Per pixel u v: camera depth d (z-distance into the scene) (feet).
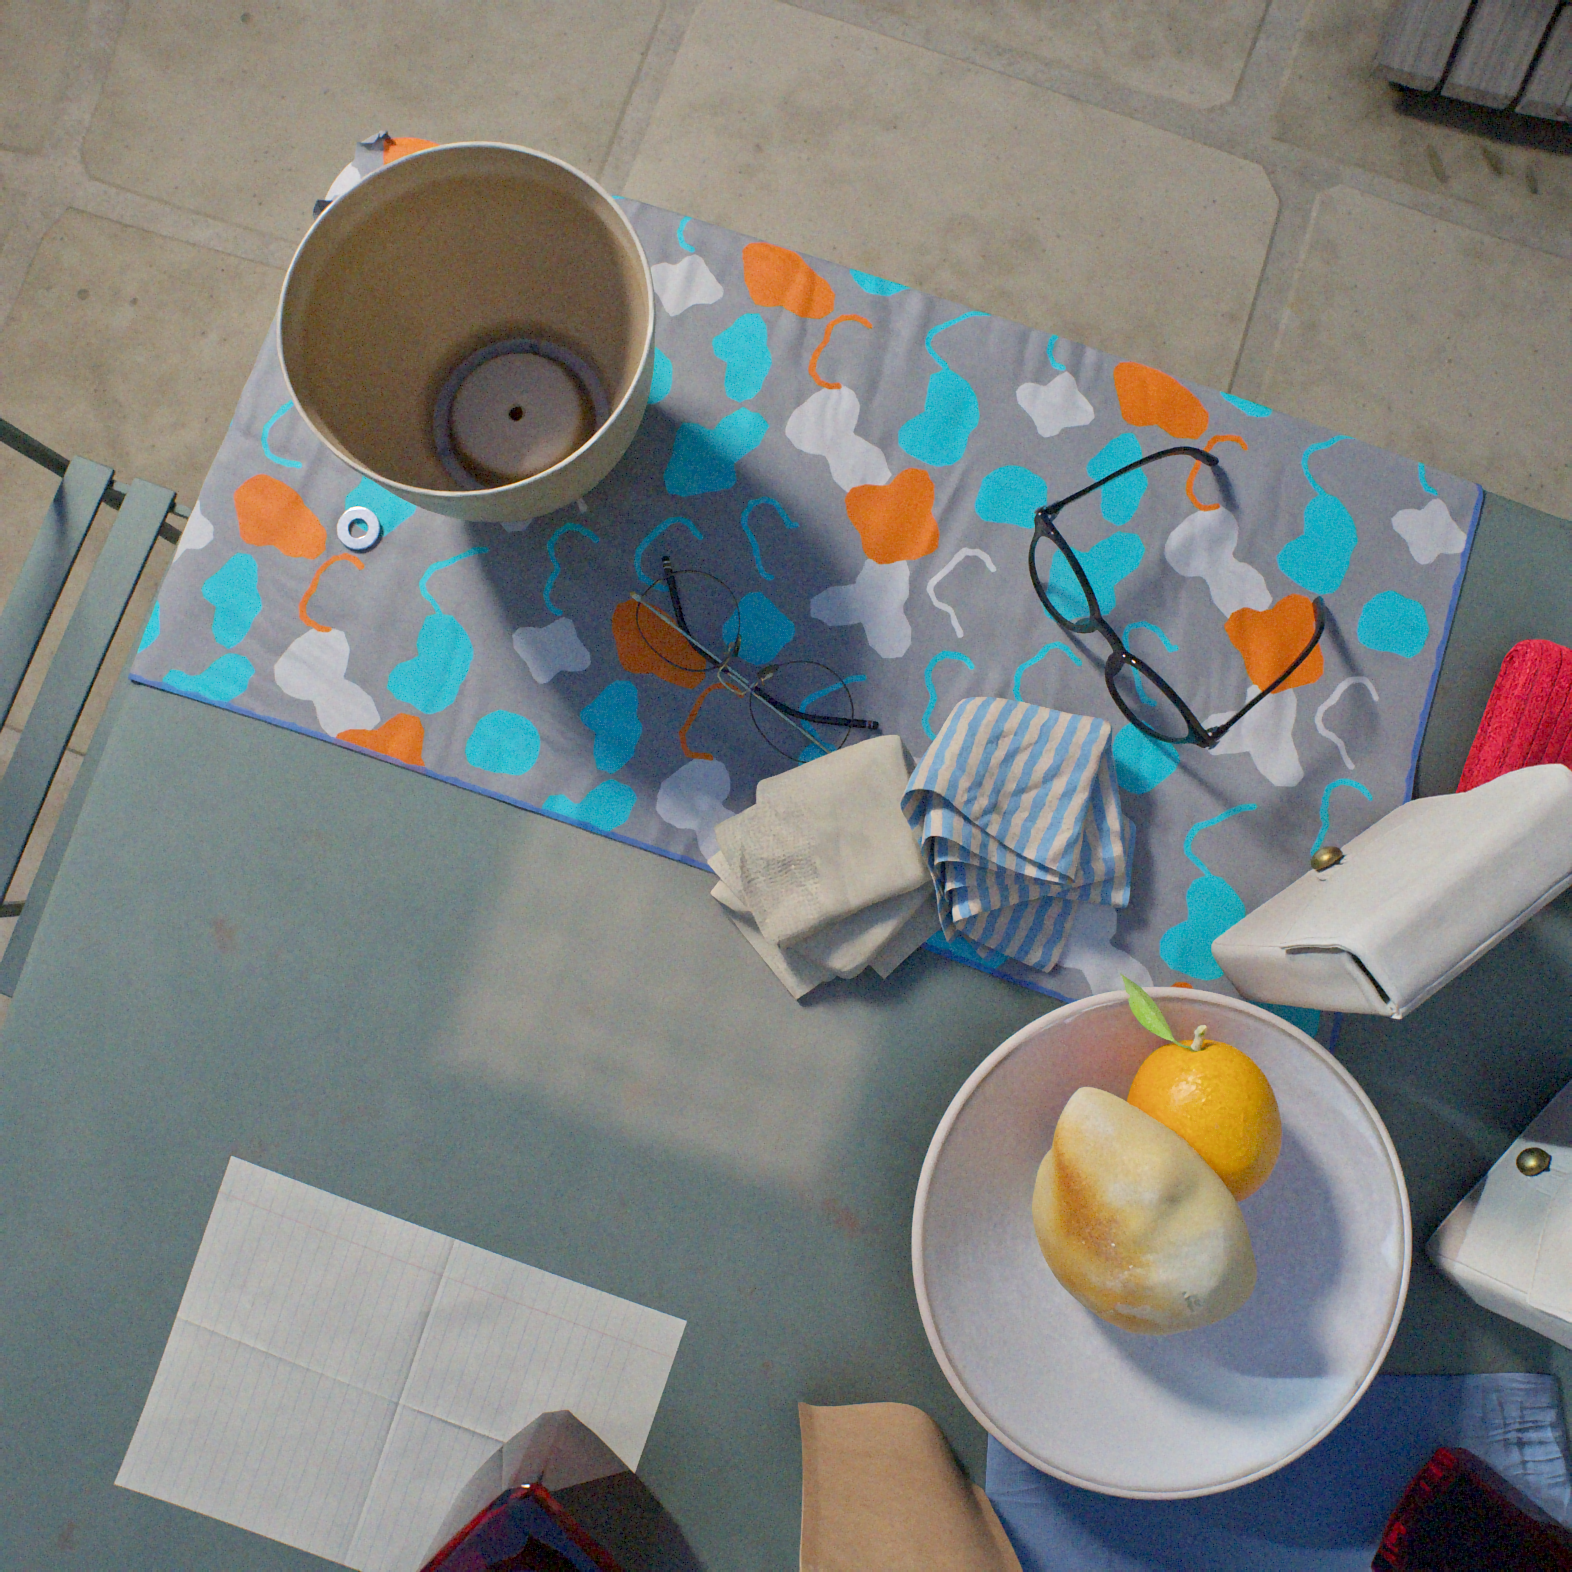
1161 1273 1.406
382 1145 1.704
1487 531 1.804
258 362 1.830
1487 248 4.428
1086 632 1.691
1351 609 1.787
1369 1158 1.580
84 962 1.729
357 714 1.766
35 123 4.456
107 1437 1.659
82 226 4.415
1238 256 4.416
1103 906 1.740
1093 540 1.797
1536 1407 1.665
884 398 1.819
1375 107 4.486
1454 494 1.806
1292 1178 1.641
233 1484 1.651
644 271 1.469
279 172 4.442
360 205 1.508
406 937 1.734
